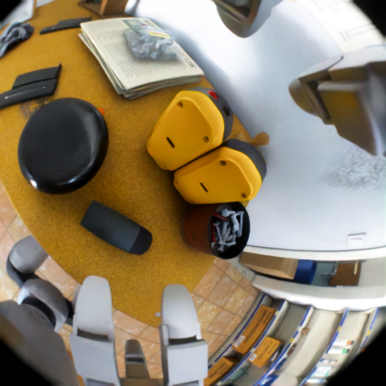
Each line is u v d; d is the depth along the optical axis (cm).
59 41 14.4
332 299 60.2
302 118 26.5
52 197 14.3
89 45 18.3
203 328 107.1
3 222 45.6
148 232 16.7
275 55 20.5
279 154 37.2
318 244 45.6
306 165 33.1
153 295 18.5
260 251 79.4
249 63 25.6
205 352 5.0
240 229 19.7
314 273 133.6
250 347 89.3
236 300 134.8
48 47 13.0
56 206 14.4
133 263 18.3
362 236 25.5
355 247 30.1
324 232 40.2
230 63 28.2
